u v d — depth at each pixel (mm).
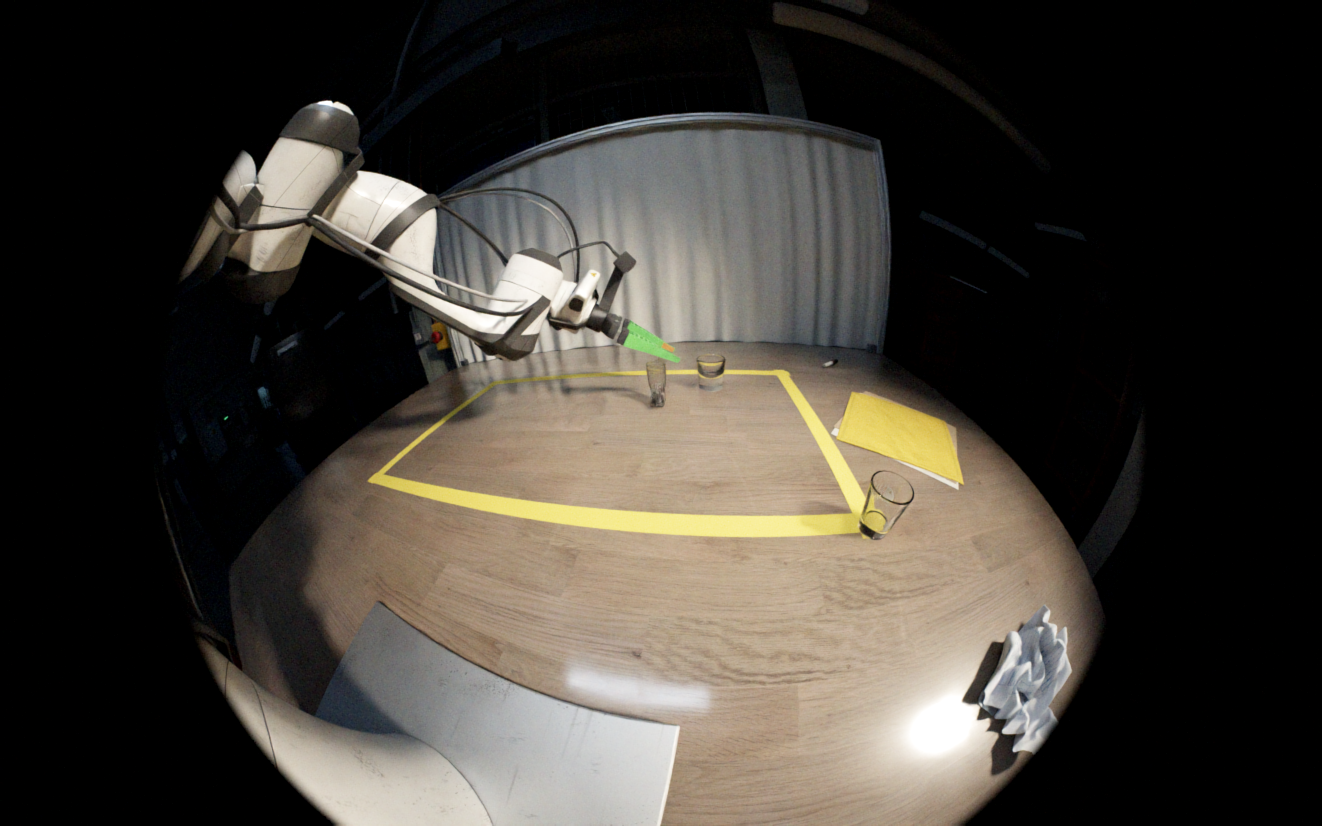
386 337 3795
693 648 179
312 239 1031
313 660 91
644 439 440
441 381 954
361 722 65
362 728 60
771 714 124
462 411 632
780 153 546
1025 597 81
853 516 262
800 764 84
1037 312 1264
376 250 140
